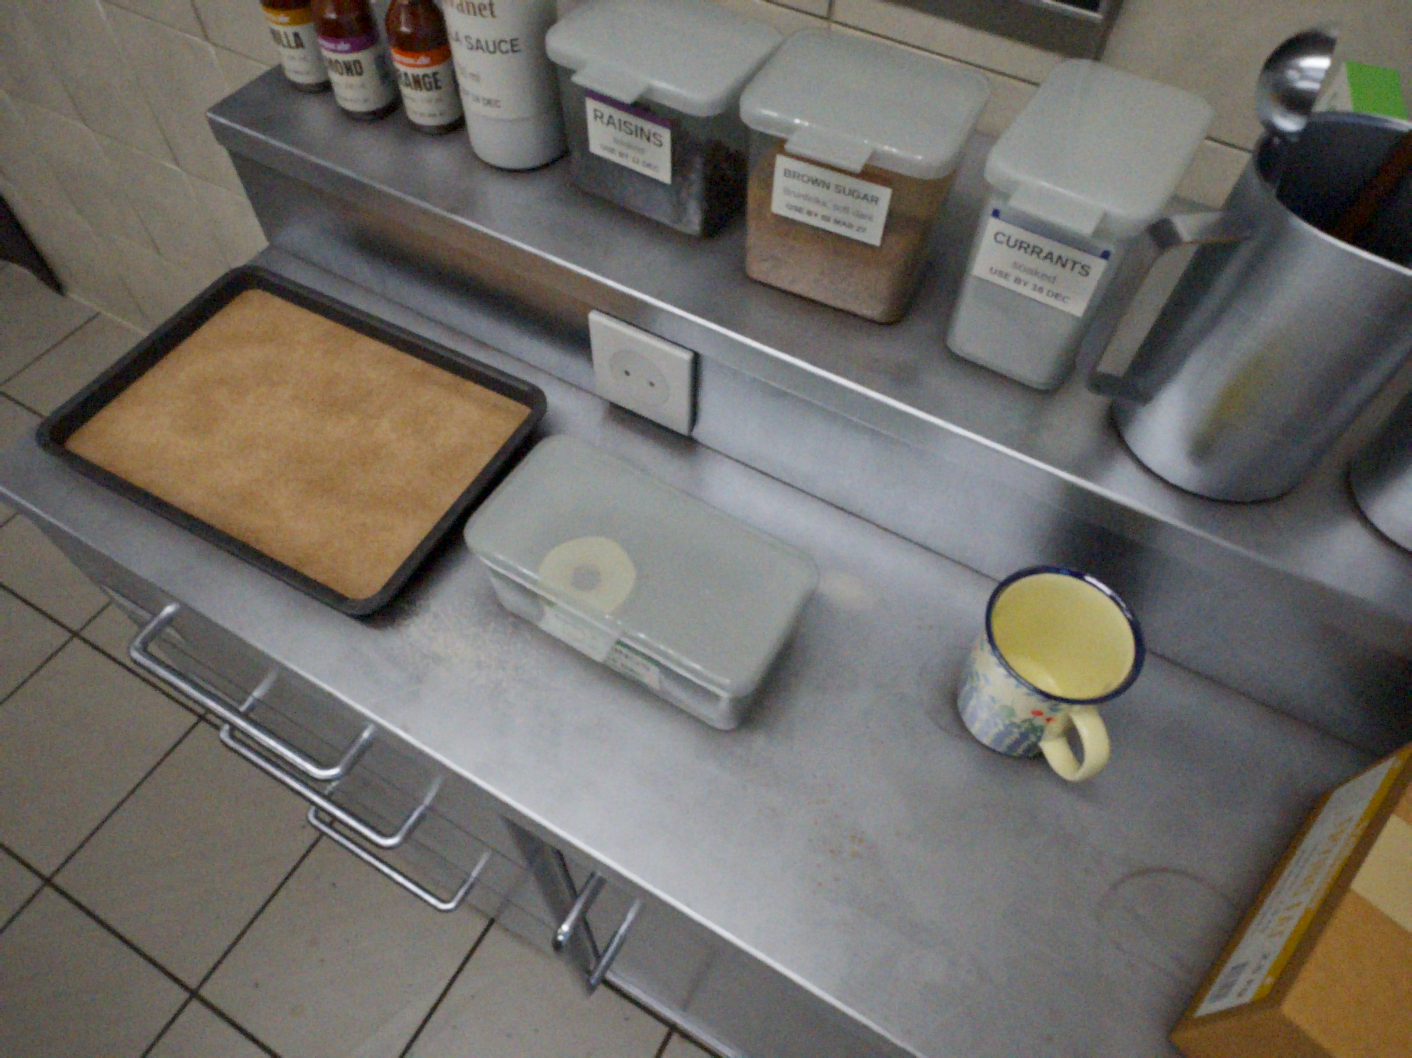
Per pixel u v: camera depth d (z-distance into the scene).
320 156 0.697
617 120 0.608
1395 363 0.436
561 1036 1.289
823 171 0.537
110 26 1.253
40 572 1.681
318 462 0.690
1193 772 0.581
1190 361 0.489
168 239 1.628
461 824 0.743
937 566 0.661
